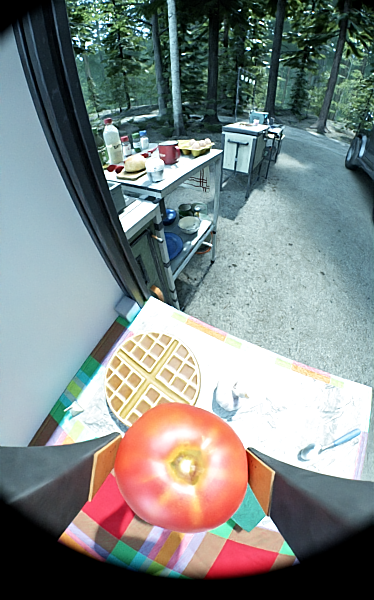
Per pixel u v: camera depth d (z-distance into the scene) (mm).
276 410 261
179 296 1241
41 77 83
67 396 261
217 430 66
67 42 80
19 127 107
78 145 154
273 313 1153
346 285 1291
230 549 111
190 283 1311
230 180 2491
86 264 259
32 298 184
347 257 1505
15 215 139
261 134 1717
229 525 140
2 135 96
